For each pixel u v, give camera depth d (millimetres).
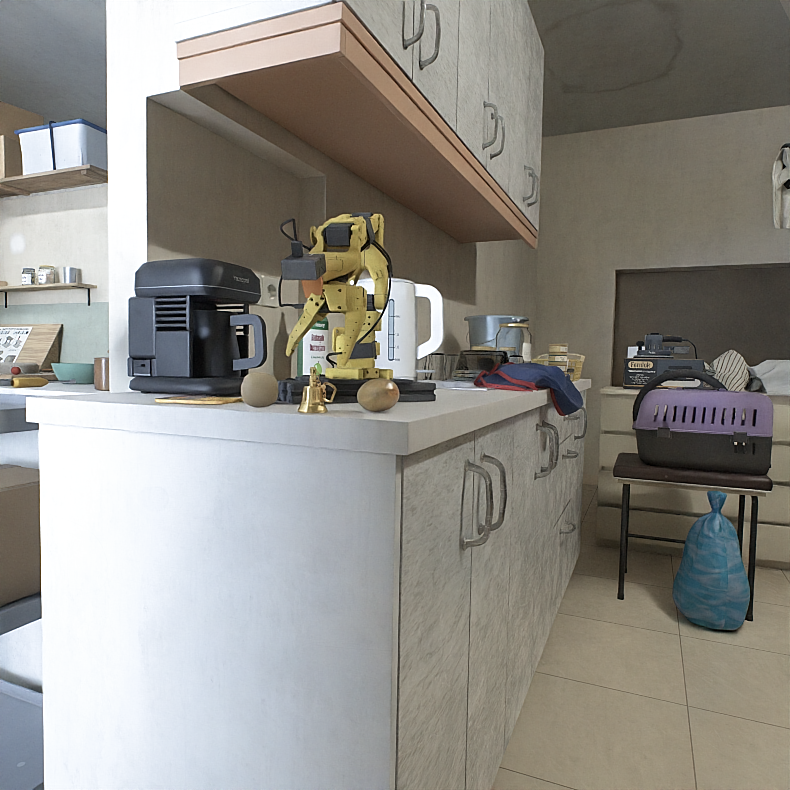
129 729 876
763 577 2719
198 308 1125
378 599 700
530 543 1513
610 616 2266
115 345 1277
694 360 2979
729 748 1496
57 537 921
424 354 1318
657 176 4458
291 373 1745
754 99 4033
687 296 4591
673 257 4439
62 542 917
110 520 873
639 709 1657
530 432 1450
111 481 868
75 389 1468
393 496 686
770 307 4375
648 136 4471
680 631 2149
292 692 756
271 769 775
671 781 1373
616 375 4824
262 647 772
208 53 1131
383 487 691
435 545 819
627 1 2973
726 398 2249
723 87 3869
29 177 3393
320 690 739
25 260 3746
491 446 1092
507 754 1456
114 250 1266
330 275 735
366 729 715
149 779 864
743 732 1562
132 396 969
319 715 741
